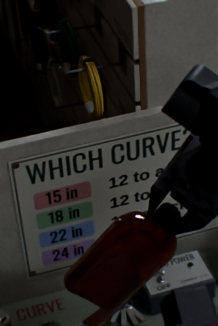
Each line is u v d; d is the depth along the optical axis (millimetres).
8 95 2295
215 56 1253
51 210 1314
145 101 1264
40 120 2297
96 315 1359
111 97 1404
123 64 1264
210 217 1006
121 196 1342
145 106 1270
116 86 1351
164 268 1391
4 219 1298
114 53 1312
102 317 1355
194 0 1180
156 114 1263
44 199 1296
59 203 1311
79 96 1677
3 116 2248
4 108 2316
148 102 1267
